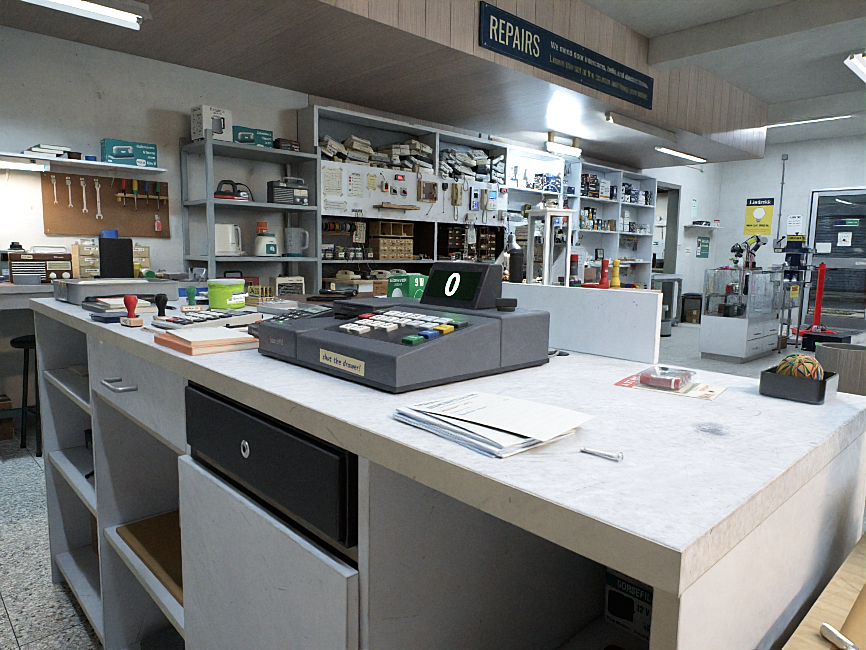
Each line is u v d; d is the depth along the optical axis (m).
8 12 3.039
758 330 6.092
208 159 3.605
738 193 9.924
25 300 2.882
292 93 4.451
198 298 1.693
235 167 4.205
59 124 3.451
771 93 6.558
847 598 0.501
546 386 0.743
